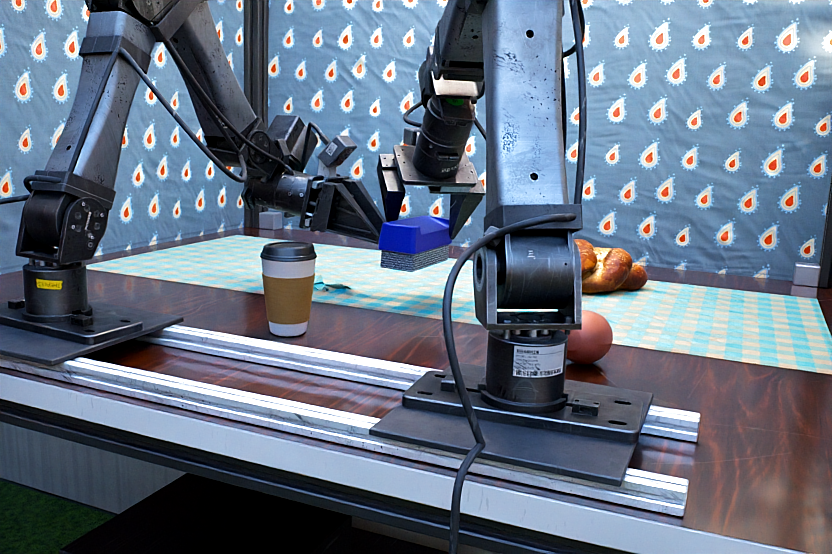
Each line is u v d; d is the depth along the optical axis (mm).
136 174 1438
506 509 558
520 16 629
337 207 1060
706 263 1428
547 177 620
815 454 630
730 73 1356
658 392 769
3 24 1141
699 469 597
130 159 1419
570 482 550
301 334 923
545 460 543
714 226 1411
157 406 684
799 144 1332
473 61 870
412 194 1638
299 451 622
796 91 1319
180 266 1298
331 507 632
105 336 777
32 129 1213
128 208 1429
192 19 907
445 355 866
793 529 508
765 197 1368
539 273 599
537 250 602
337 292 1147
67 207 791
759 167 1364
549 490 555
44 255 804
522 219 601
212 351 833
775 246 1376
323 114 1688
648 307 1127
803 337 991
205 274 1242
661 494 523
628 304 1142
